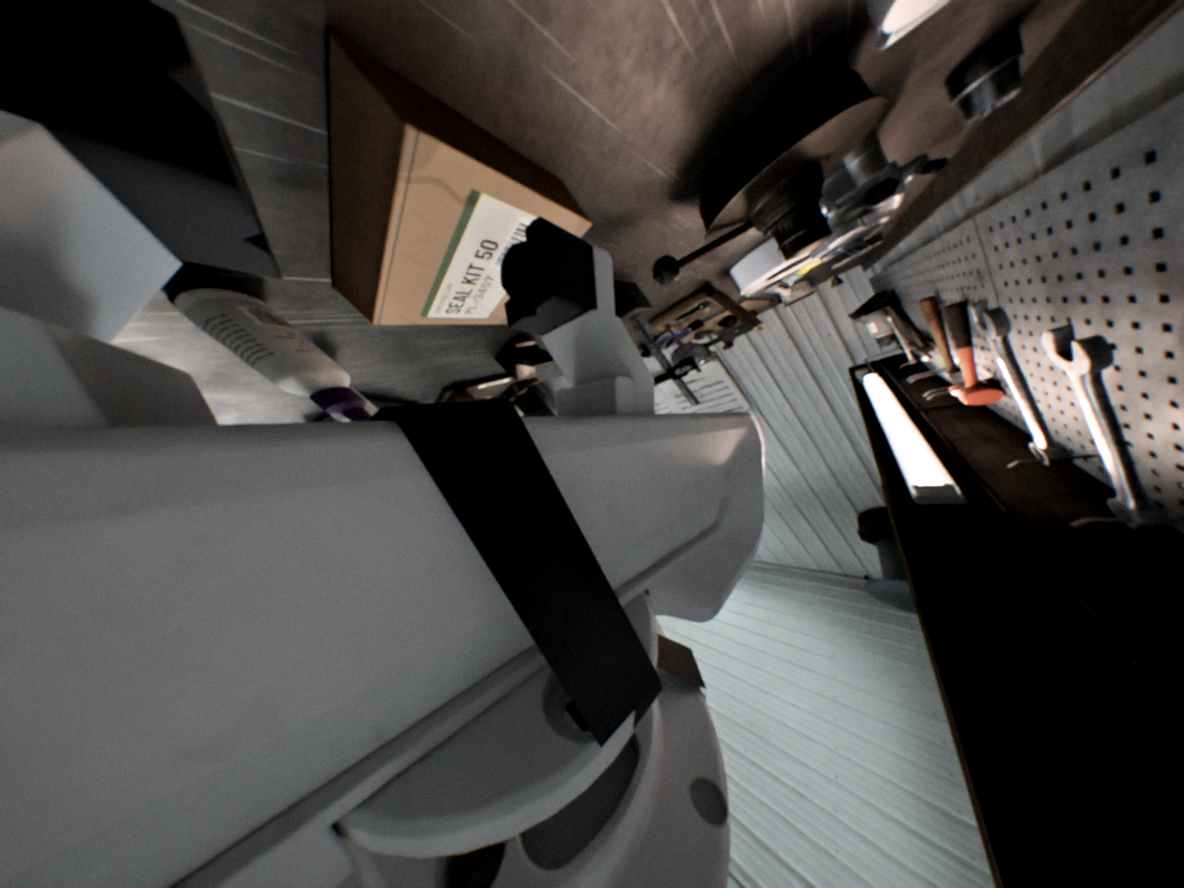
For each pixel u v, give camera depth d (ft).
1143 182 0.639
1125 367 0.905
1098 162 0.704
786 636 10.160
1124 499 0.925
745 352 7.095
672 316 1.753
